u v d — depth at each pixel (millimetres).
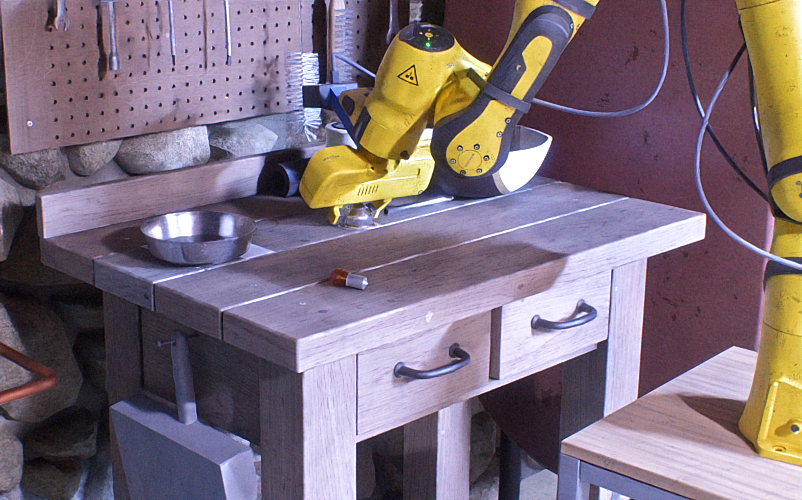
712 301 2067
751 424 1585
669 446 1569
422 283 1644
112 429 1898
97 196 1856
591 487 2060
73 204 1832
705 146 2023
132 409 1765
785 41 1449
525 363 1848
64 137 1907
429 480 2331
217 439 1670
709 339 2085
